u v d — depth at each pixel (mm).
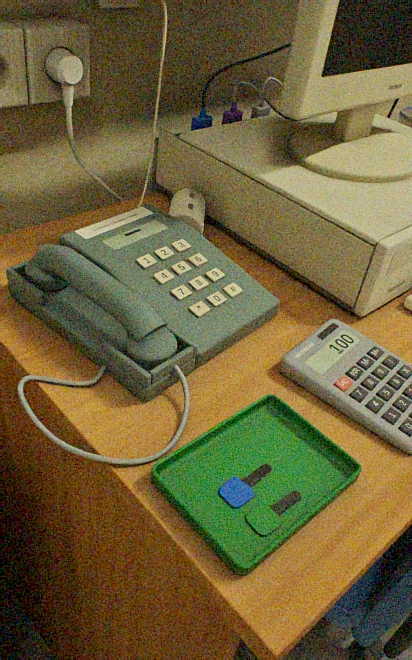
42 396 505
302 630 366
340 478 457
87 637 755
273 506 427
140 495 427
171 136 757
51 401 492
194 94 851
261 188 669
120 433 471
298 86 581
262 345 582
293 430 491
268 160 706
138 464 446
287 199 646
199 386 525
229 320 567
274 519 418
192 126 786
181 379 503
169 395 511
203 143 724
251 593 379
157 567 473
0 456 756
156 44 759
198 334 543
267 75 934
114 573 567
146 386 485
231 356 563
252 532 410
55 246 553
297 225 649
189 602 449
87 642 766
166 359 499
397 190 683
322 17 540
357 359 556
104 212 757
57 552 711
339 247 615
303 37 556
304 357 546
